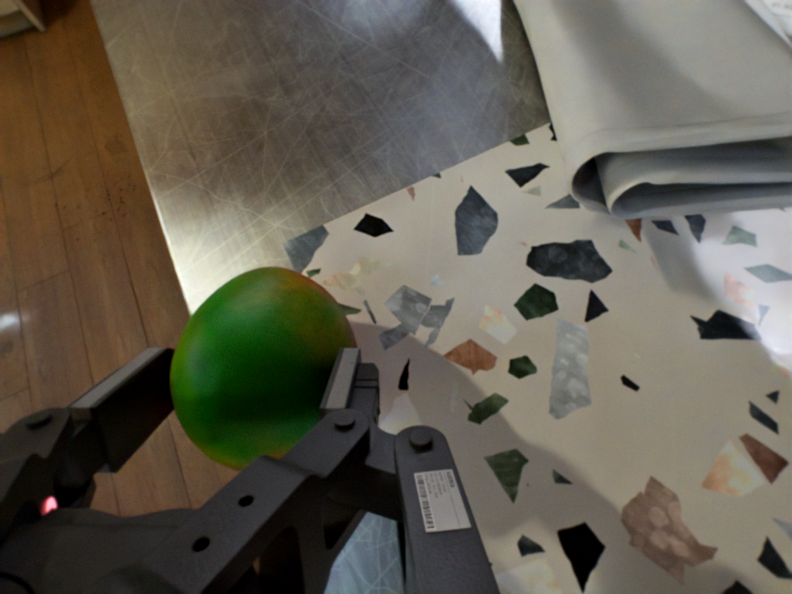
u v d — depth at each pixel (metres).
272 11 0.304
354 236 0.225
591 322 0.200
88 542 0.068
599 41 0.191
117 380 0.116
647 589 0.158
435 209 0.229
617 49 0.187
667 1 0.204
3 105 1.575
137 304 1.223
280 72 0.279
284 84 0.274
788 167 0.152
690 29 0.186
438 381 0.193
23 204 1.388
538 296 0.206
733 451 0.175
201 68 0.285
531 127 0.249
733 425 0.179
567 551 0.165
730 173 0.151
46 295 1.251
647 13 0.205
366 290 0.213
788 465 0.172
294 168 0.247
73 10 1.773
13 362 1.174
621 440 0.179
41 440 0.091
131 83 0.283
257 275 0.148
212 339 0.117
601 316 0.200
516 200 0.228
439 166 0.242
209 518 0.065
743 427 0.178
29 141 1.496
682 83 0.168
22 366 1.168
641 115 0.156
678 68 0.175
